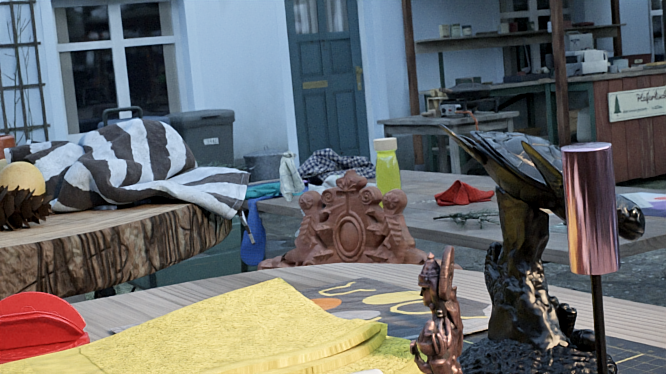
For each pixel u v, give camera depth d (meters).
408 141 10.156
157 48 9.052
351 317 0.635
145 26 8.988
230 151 8.697
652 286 4.907
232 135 8.692
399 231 1.826
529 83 9.860
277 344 0.478
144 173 1.034
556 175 0.442
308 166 3.559
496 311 0.500
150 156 1.066
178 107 9.178
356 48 9.991
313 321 0.508
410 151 10.175
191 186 1.044
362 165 3.624
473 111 7.608
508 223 0.488
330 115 9.895
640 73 8.138
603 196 0.384
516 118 10.799
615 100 8.029
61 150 1.040
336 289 0.735
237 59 9.232
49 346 0.578
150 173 1.049
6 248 0.825
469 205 2.771
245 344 0.483
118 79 8.868
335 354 0.464
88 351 0.504
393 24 10.002
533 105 10.527
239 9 9.213
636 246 2.077
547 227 0.484
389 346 0.467
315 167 3.553
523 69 10.489
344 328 0.484
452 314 0.383
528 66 10.539
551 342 0.472
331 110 9.897
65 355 0.502
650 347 0.524
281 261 1.971
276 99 9.441
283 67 9.449
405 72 10.100
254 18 9.289
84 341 0.587
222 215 1.009
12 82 8.289
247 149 9.330
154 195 1.010
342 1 9.899
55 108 8.463
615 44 11.182
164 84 9.103
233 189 1.033
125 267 0.894
